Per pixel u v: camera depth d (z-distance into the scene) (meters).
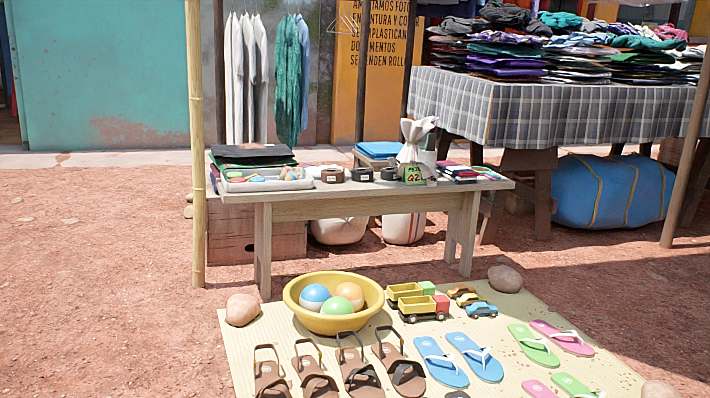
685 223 3.046
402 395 1.545
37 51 3.605
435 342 1.795
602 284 2.313
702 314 2.122
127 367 1.611
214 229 2.210
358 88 2.955
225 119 2.776
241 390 1.538
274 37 4.038
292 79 2.685
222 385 1.558
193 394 1.510
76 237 2.459
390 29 4.286
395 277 2.261
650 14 6.080
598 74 2.539
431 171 2.081
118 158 3.713
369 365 1.580
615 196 2.736
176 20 3.812
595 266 2.490
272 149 2.328
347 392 1.546
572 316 2.042
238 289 2.099
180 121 4.019
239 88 2.619
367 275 2.266
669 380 1.701
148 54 3.820
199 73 1.863
